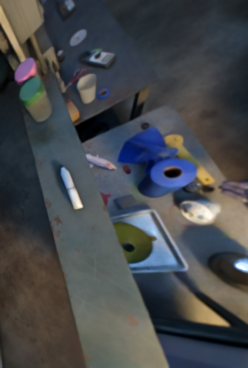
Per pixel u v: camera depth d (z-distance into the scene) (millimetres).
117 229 668
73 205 327
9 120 2397
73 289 312
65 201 353
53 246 1627
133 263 642
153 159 653
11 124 2353
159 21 1364
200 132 1096
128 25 1523
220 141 1031
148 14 1428
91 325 284
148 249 609
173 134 644
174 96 1216
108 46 823
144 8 1458
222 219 530
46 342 1511
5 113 2486
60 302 1492
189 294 548
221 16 1126
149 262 623
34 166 1953
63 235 343
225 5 1123
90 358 277
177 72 1229
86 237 313
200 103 1120
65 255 333
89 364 276
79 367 1311
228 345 349
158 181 486
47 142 410
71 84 926
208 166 569
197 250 553
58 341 1446
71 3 993
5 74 2356
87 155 839
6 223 2087
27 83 365
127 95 727
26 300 1717
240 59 1036
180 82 1208
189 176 446
